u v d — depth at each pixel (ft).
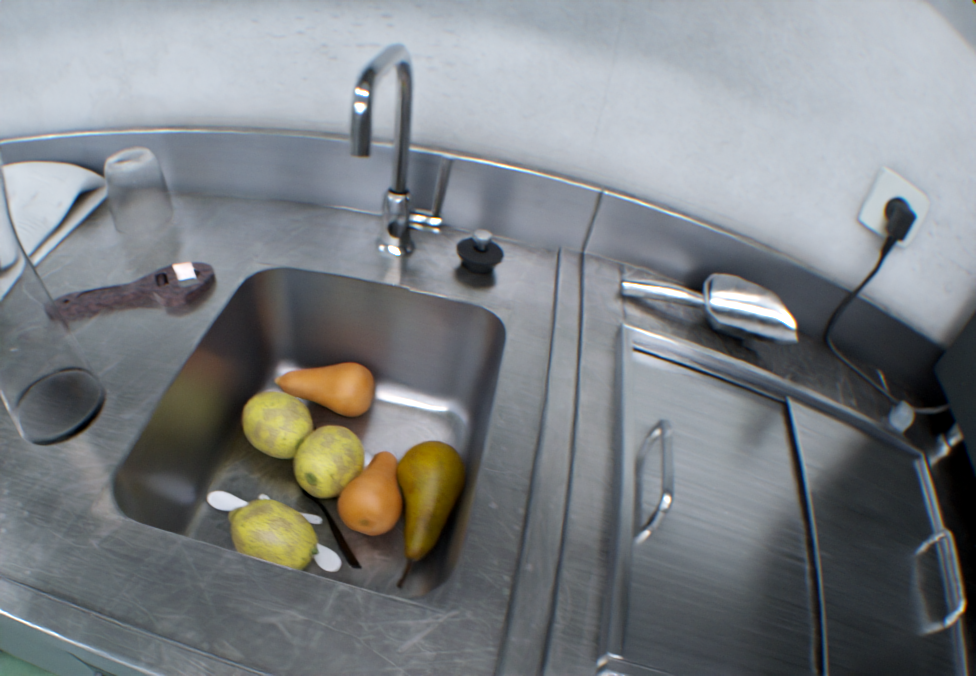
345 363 2.260
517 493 1.513
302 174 2.144
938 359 1.533
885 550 1.309
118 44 1.798
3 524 1.506
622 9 1.209
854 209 1.362
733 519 1.416
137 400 1.711
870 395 1.699
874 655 1.154
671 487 1.331
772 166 1.429
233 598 1.386
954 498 1.452
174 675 1.261
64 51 1.845
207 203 2.303
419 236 2.120
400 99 1.524
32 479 1.579
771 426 1.587
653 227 1.815
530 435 1.610
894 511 1.378
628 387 1.567
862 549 1.315
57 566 1.438
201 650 1.323
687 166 1.605
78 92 2.040
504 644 1.293
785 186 1.463
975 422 1.266
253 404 2.136
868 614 1.214
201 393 1.966
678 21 1.155
